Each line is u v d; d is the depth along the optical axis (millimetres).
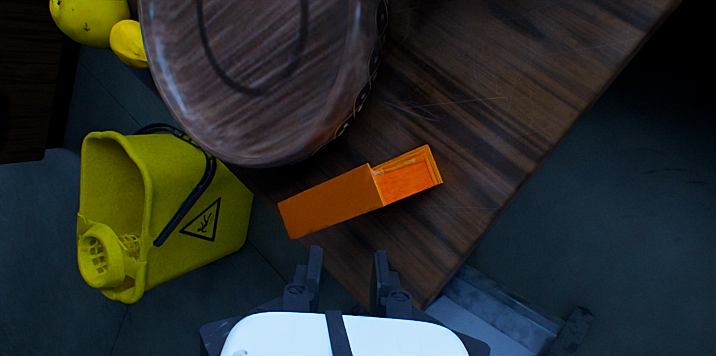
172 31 552
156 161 1375
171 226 1400
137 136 1500
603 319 1117
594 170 1070
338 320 209
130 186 1629
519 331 1075
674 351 1052
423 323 216
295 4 449
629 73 1003
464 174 434
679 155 981
